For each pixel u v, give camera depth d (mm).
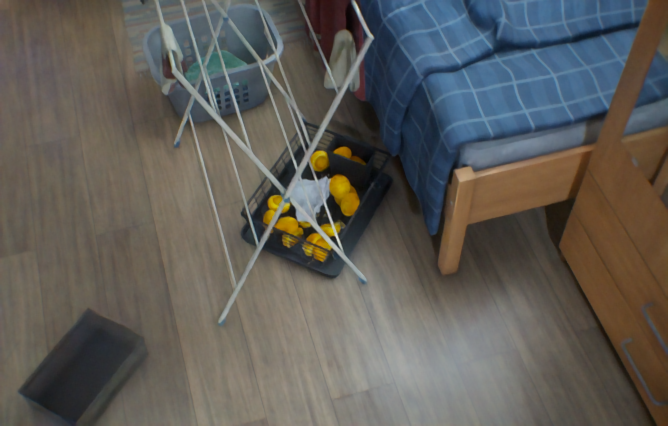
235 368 2500
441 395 2443
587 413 2407
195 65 3119
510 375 2478
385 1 2581
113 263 2722
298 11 3431
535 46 2478
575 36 2484
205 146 3010
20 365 2512
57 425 2401
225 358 2519
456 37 2480
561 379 2469
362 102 3129
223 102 3024
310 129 2886
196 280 2681
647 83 1962
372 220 2812
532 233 2775
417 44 2458
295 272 2695
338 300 2633
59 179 2928
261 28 3089
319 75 3214
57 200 2874
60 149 3009
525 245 2748
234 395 2450
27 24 3400
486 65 2444
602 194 2303
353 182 2868
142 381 2478
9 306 2632
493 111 2338
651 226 2098
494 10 2456
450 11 2537
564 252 2624
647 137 2015
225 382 2474
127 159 2978
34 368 2506
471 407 2421
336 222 2786
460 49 2451
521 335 2555
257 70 2938
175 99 2958
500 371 2486
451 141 2293
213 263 2718
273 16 3408
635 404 2421
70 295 2653
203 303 2631
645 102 1988
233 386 2466
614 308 2389
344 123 3069
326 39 2175
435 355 2519
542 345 2535
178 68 1871
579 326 2571
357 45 2028
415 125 2509
